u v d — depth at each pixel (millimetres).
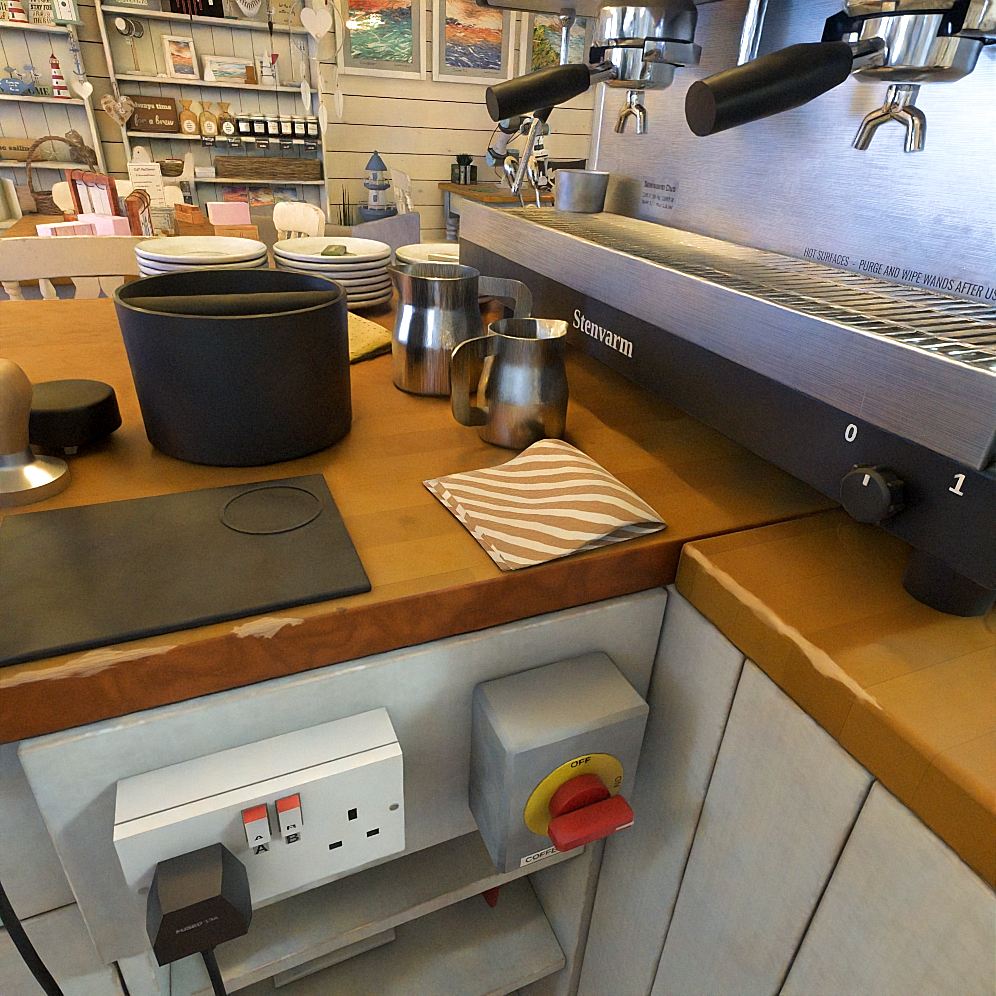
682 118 734
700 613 462
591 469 507
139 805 360
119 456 536
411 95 4330
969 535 336
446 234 4811
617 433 621
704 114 387
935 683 356
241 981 556
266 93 4019
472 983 737
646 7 603
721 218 703
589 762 433
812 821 394
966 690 353
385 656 413
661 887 564
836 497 403
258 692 384
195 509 460
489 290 664
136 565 403
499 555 433
